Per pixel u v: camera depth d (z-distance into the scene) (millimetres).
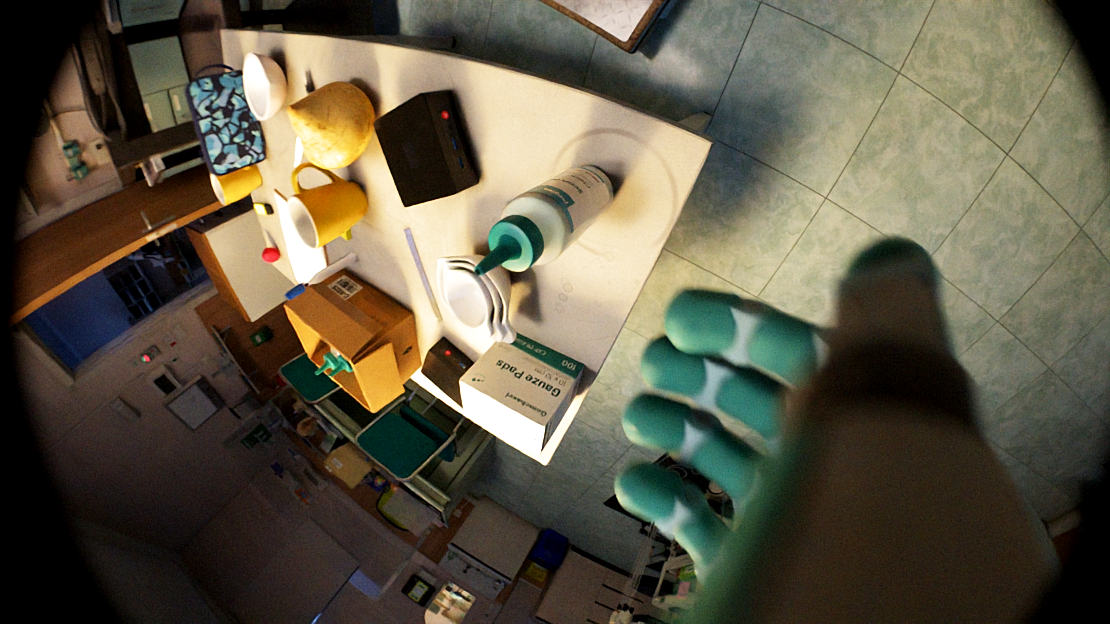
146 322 1640
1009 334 683
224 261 1439
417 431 1790
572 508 2795
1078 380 564
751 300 89
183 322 1931
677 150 274
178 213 1102
